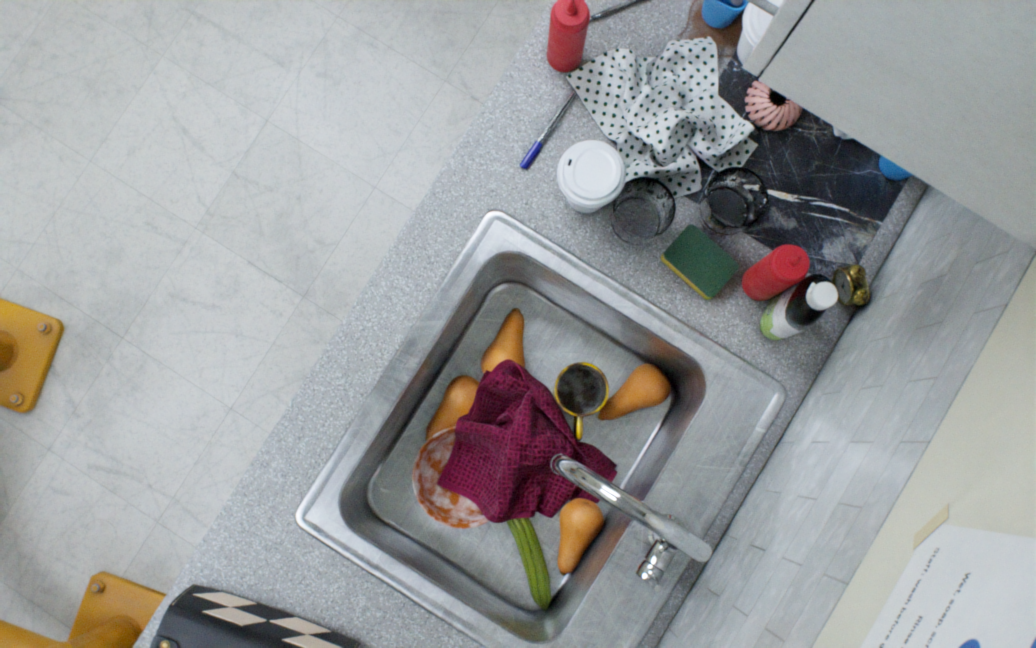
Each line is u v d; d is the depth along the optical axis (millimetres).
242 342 2425
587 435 1667
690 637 1333
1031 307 929
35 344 2393
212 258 2448
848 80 907
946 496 869
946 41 770
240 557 1477
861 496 1053
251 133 2482
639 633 1462
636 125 1519
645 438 1666
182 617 1365
